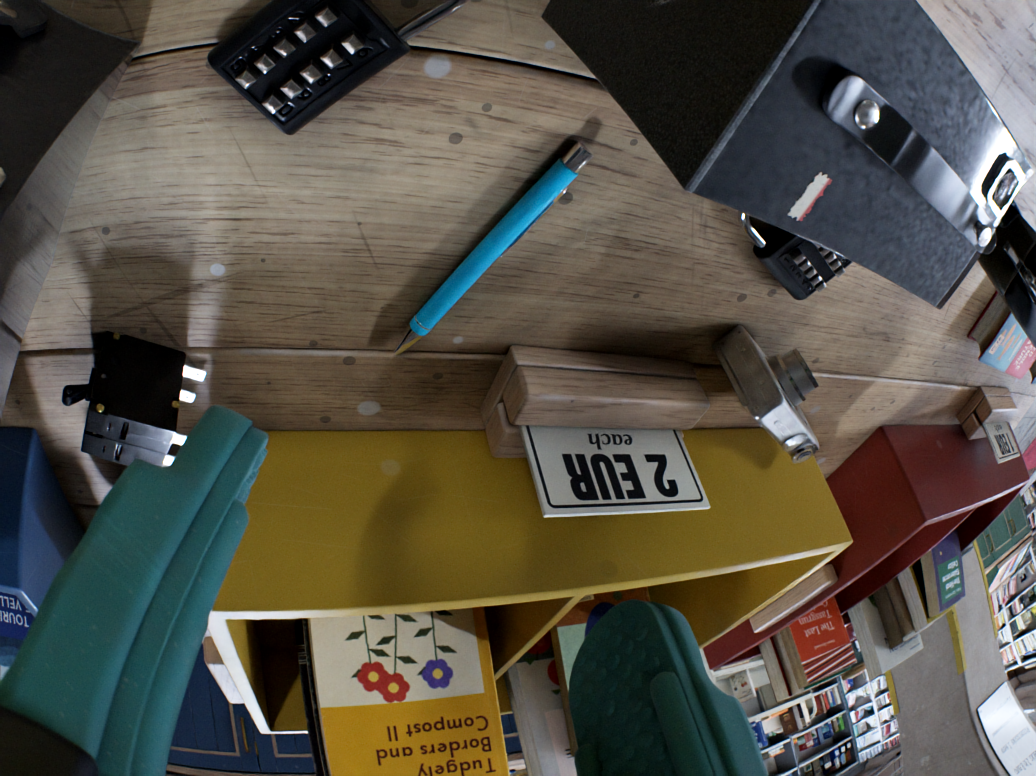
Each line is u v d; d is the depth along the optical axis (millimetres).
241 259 249
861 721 7997
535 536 353
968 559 1753
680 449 367
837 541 420
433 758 413
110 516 57
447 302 285
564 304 318
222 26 161
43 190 119
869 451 544
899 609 764
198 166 207
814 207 133
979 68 208
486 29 193
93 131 165
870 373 448
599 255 295
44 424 289
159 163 199
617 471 339
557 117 230
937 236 148
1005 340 411
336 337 301
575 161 238
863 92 102
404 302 293
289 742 1789
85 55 123
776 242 297
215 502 72
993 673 1436
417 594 311
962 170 125
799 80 102
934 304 176
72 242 209
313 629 428
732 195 126
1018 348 435
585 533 364
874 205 135
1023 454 4116
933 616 709
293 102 186
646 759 89
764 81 102
